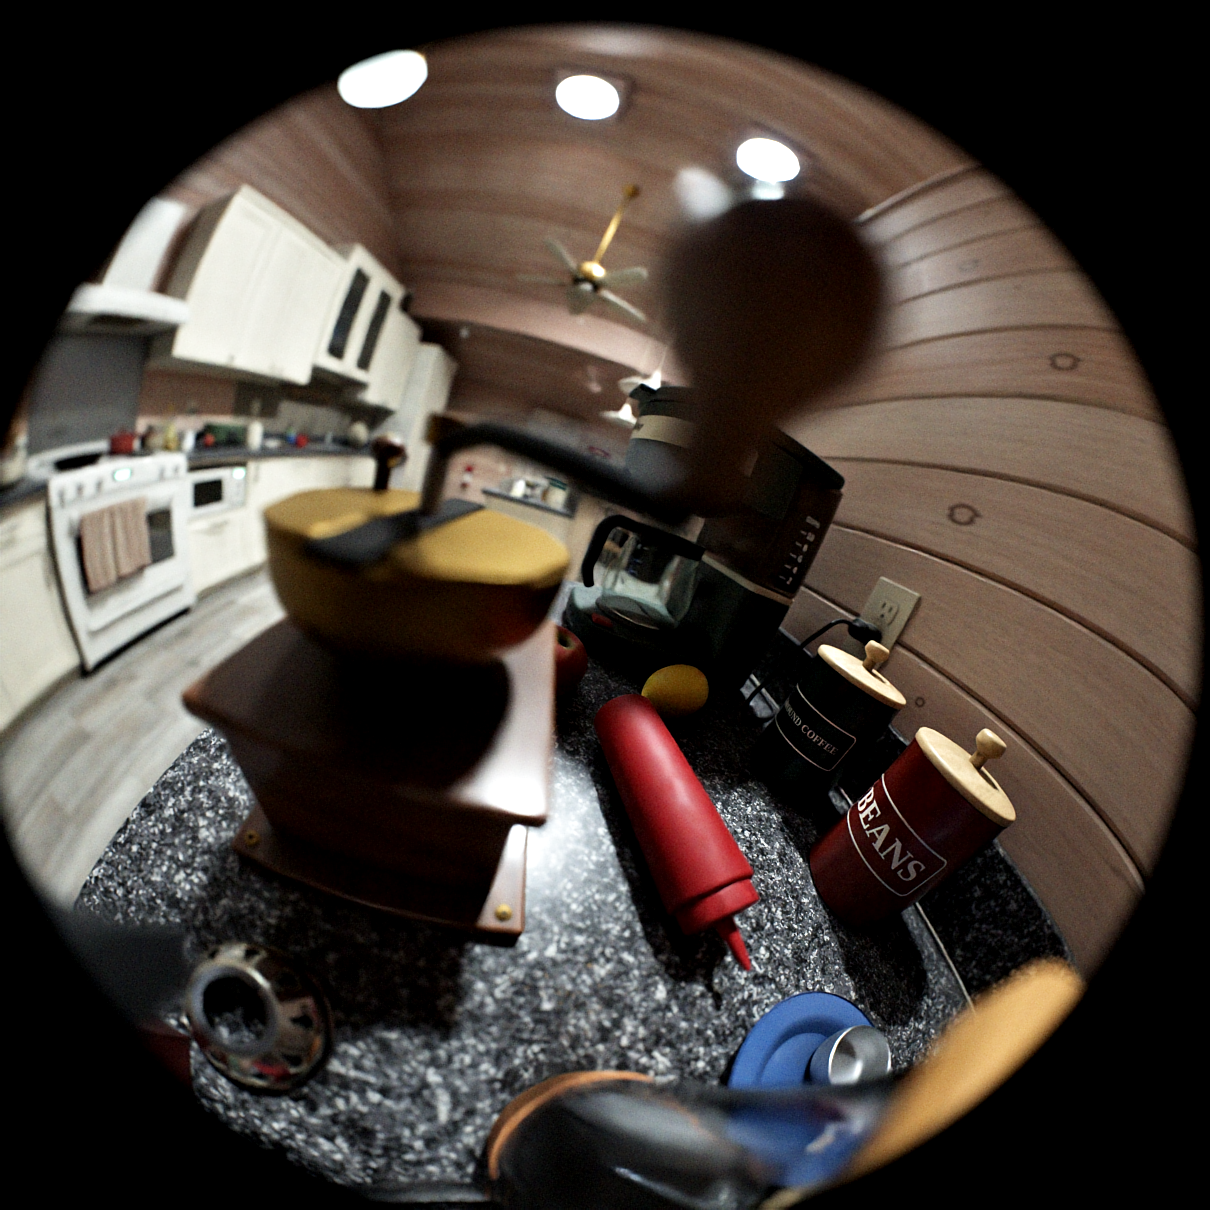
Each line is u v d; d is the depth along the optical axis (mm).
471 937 114
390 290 1785
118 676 578
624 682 385
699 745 318
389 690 107
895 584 315
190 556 1036
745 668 438
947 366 211
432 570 69
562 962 115
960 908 119
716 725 363
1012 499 163
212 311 560
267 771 85
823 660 264
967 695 206
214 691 68
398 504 110
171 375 646
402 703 104
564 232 1680
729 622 405
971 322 148
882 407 339
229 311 659
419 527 89
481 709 117
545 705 132
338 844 108
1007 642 170
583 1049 76
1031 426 121
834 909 160
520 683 140
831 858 183
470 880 122
